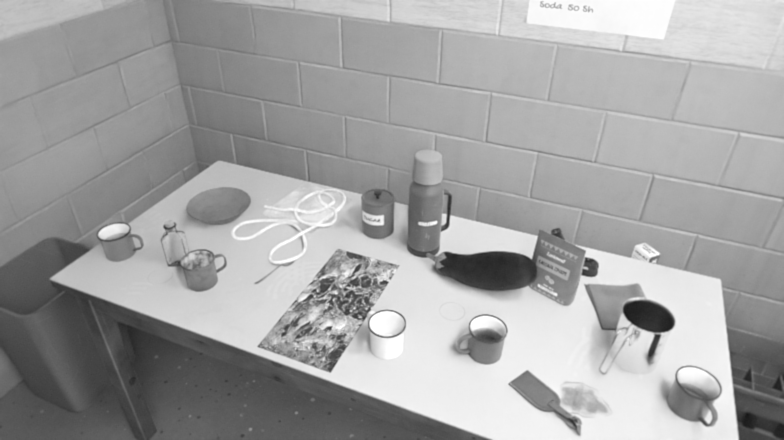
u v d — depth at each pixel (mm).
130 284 1490
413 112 2154
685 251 2015
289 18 2151
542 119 1965
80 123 2117
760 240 1889
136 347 2287
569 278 1387
